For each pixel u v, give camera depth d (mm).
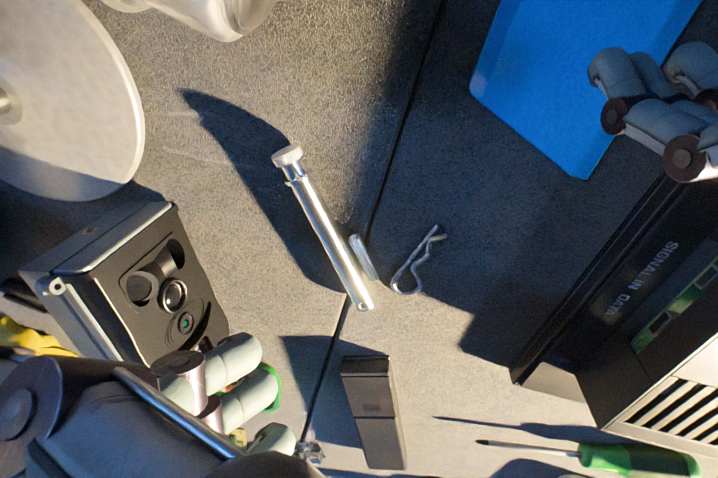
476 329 300
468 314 292
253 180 247
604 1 173
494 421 365
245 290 304
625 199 227
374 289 288
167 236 249
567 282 265
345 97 211
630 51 183
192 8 131
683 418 235
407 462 426
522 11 179
